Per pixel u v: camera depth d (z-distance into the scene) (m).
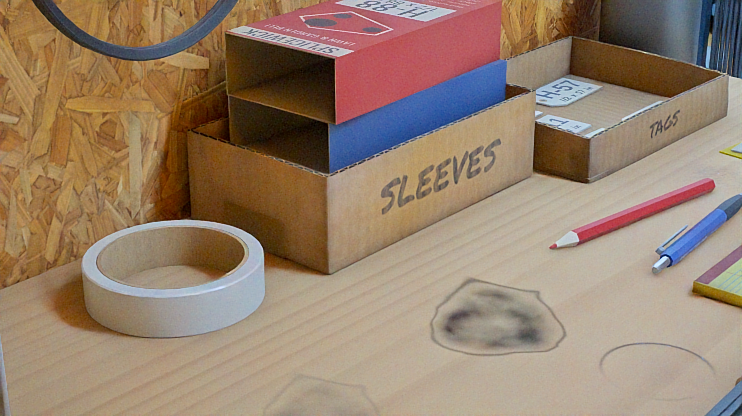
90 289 0.674
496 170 0.829
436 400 0.607
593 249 0.760
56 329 0.671
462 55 0.798
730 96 1.021
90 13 0.715
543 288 0.714
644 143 0.890
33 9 0.687
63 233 0.741
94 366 0.637
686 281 0.722
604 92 1.016
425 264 0.742
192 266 0.740
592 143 0.846
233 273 0.677
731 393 0.577
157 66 0.761
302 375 0.628
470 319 0.680
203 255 0.737
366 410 0.599
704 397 0.609
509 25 1.015
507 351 0.650
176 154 0.790
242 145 0.793
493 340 0.659
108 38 0.729
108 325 0.670
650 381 0.623
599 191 0.842
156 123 0.771
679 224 0.793
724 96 0.966
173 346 0.655
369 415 0.595
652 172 0.872
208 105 0.799
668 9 1.013
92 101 0.732
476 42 0.806
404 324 0.676
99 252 0.701
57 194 0.731
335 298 0.703
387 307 0.693
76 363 0.639
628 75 1.024
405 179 0.758
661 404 0.604
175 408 0.601
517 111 0.831
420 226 0.782
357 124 0.739
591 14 1.100
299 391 0.615
